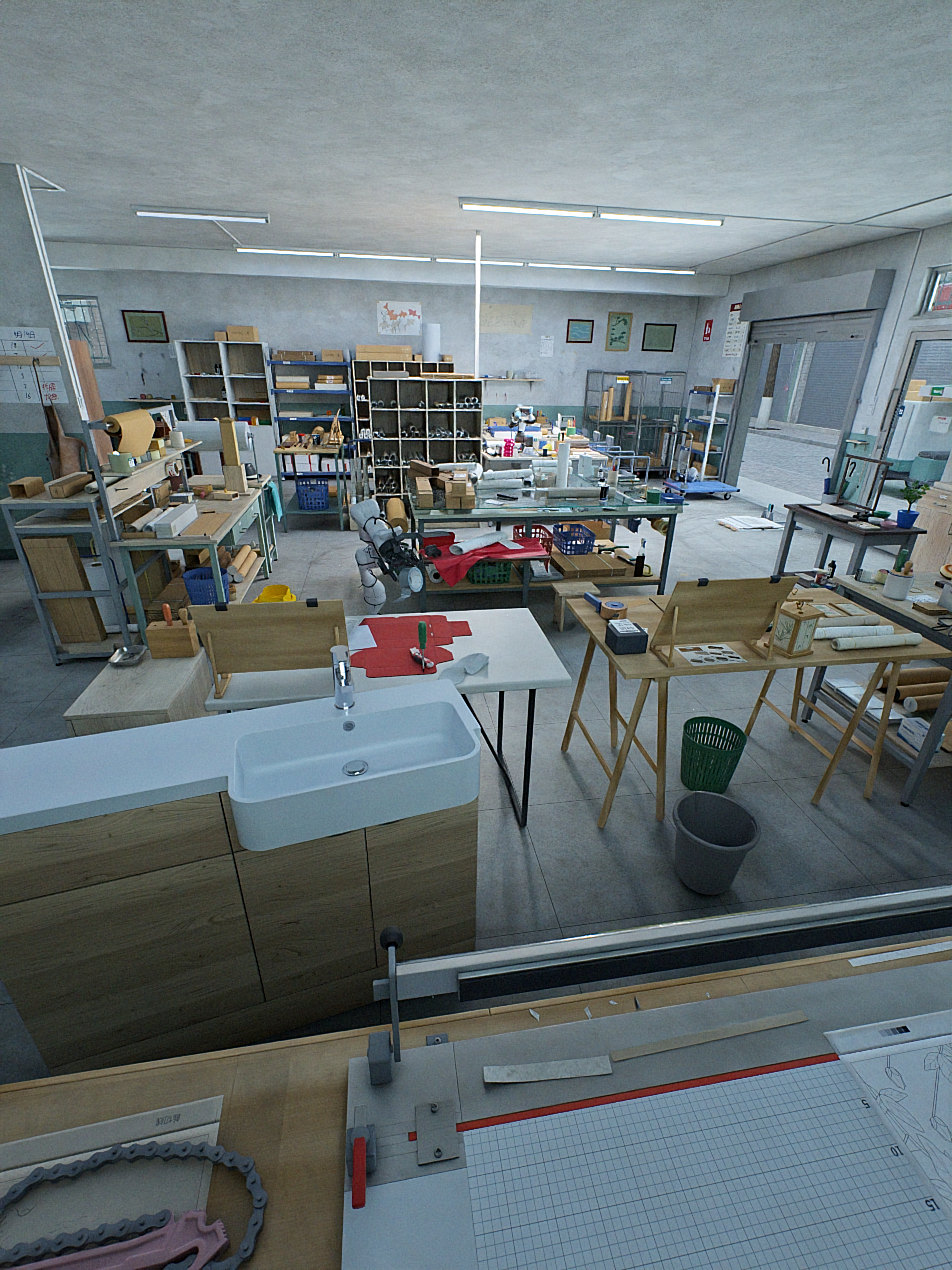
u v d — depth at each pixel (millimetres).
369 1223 630
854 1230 633
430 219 5576
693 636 2100
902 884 2153
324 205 5155
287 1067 783
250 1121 727
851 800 2569
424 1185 660
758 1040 810
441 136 3521
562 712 3172
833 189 4379
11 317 4581
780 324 7438
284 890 1428
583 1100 740
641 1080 762
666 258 7303
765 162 3841
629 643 2086
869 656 2132
